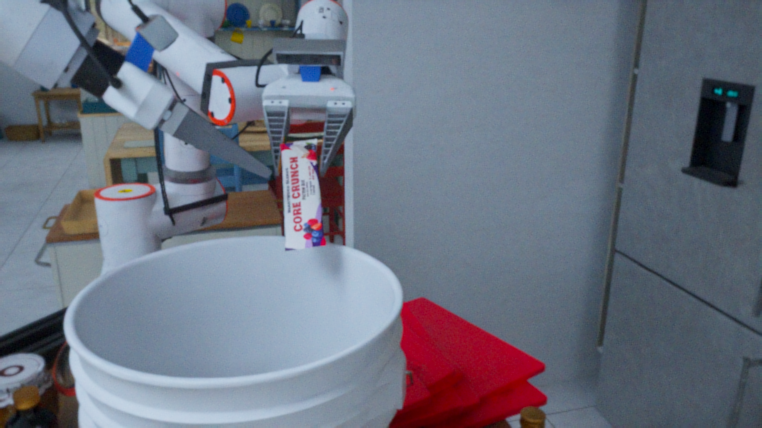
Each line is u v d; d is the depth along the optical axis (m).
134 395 0.488
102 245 1.302
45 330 1.219
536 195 2.434
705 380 1.922
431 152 2.262
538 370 1.121
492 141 2.314
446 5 2.116
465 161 2.309
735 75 1.726
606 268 2.604
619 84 2.385
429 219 2.341
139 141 3.664
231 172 5.529
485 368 1.121
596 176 2.482
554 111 2.346
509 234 2.454
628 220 2.208
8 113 7.430
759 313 1.653
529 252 2.505
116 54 0.602
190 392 0.475
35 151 6.787
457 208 2.358
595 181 2.488
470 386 1.068
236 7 5.509
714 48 1.787
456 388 1.025
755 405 1.751
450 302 2.475
